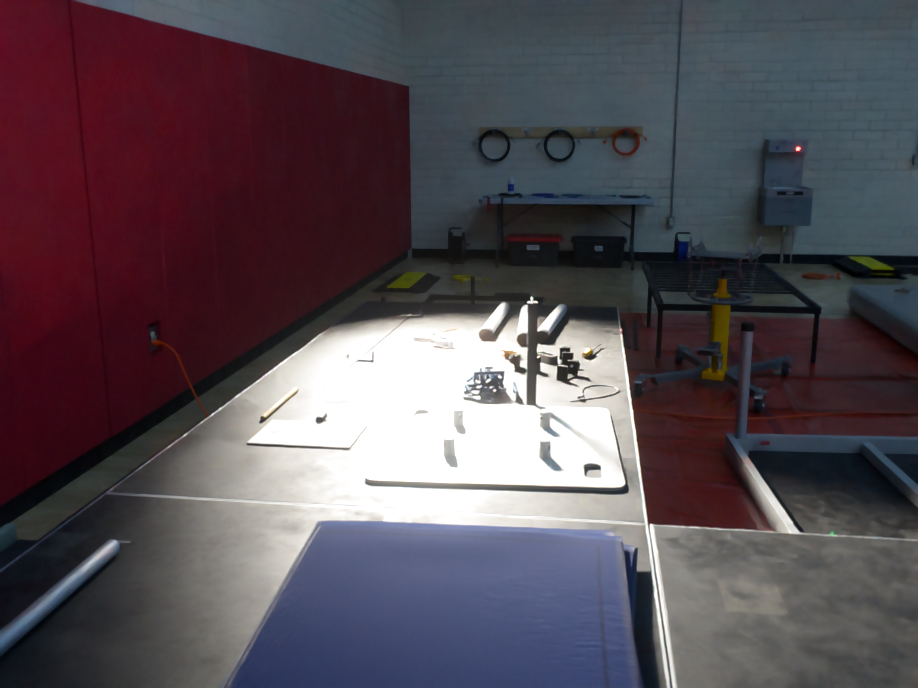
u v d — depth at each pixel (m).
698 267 7.281
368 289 8.348
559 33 9.704
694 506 3.470
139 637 1.463
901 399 4.847
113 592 1.607
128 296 4.064
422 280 8.596
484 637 1.385
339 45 7.493
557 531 1.742
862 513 3.359
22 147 3.279
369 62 8.502
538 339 3.500
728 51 9.499
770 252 9.900
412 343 3.493
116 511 1.953
